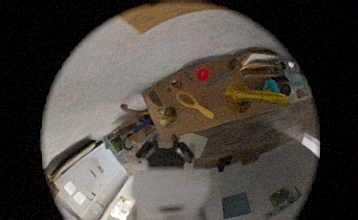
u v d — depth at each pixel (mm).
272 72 154
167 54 157
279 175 601
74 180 693
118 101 317
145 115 816
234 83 253
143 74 219
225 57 218
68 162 223
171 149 180
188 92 347
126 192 1987
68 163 221
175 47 133
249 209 520
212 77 290
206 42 123
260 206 495
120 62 107
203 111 365
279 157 810
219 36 91
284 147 848
